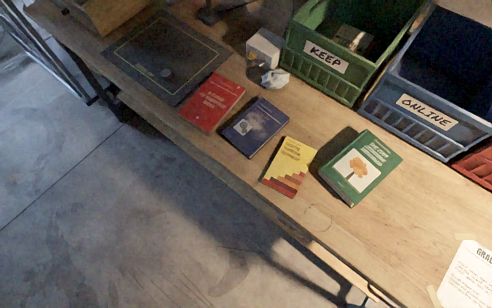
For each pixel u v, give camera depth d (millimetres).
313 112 888
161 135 1834
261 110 868
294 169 787
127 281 1443
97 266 1475
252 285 1435
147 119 1666
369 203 755
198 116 855
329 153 822
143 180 1692
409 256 694
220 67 972
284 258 1494
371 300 1256
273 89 921
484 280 669
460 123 681
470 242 709
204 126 837
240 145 813
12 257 1494
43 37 2240
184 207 1618
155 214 1599
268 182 770
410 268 682
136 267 1473
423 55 945
